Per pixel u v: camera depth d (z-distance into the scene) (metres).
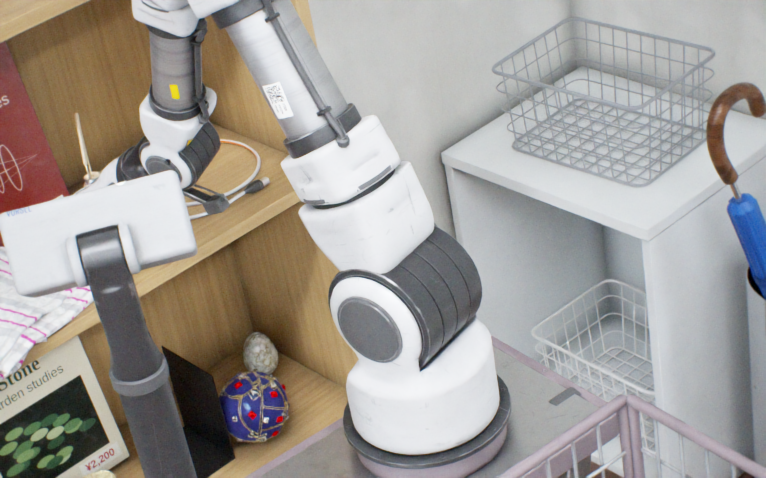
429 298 1.501
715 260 2.510
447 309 1.517
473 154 2.633
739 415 2.712
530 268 2.890
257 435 2.235
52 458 2.217
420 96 2.605
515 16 2.702
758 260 2.333
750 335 2.491
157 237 1.292
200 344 2.428
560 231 2.916
